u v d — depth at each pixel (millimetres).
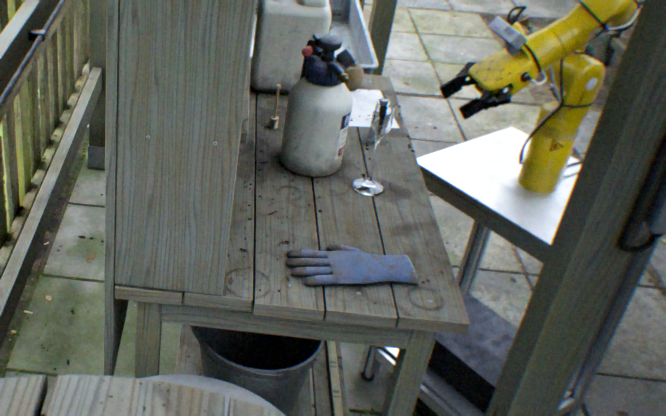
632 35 1034
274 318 1439
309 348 1811
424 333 1413
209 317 1457
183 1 1120
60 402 524
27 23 1907
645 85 998
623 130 1035
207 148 1240
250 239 1539
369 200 1669
